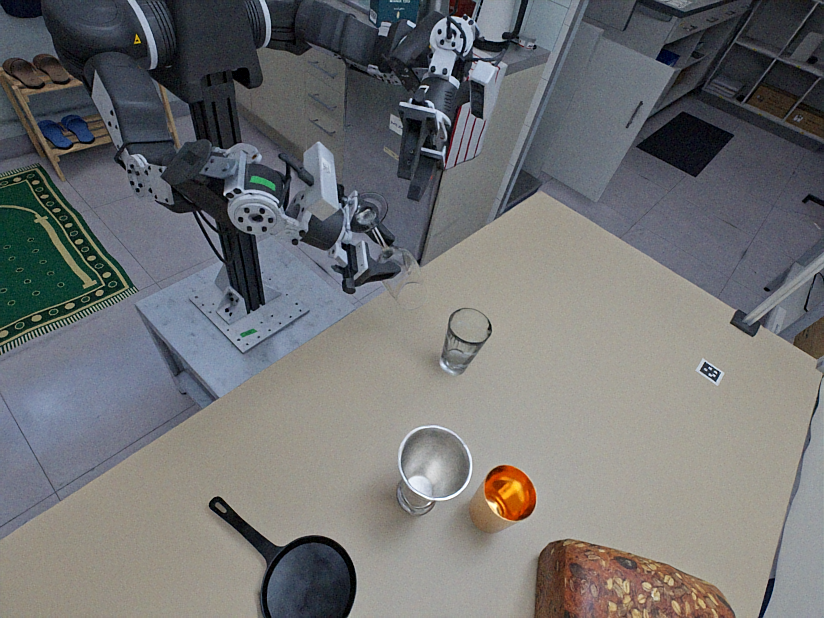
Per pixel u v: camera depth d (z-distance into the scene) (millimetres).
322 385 787
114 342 1588
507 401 829
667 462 800
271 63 2133
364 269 497
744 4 3497
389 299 947
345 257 509
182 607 553
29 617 523
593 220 2613
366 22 1580
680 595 543
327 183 444
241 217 441
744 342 1043
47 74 1889
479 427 784
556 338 953
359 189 2079
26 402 1401
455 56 547
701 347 1009
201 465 666
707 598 553
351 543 631
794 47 3899
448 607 600
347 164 2048
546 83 1781
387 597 596
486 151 1836
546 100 1873
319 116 2078
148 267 1836
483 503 601
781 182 3389
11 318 1578
